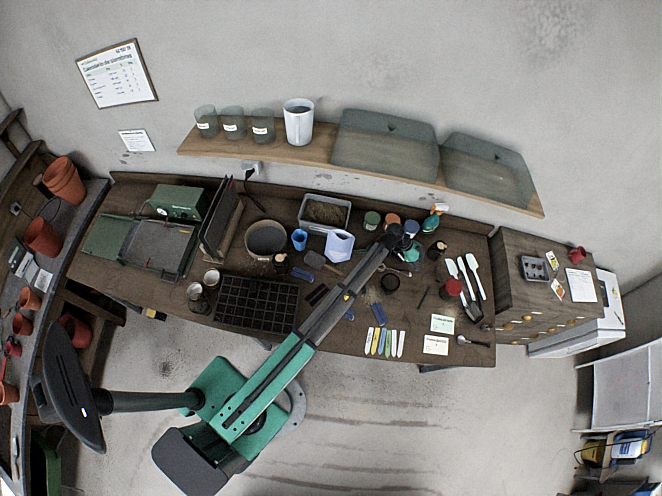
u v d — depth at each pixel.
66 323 1.436
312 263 1.235
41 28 0.437
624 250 1.042
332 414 1.649
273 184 1.333
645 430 0.636
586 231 1.060
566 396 1.570
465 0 0.435
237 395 0.704
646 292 1.199
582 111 0.553
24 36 0.421
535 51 0.475
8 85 0.639
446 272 1.229
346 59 0.712
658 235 0.765
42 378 0.232
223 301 1.093
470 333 1.088
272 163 1.211
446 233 1.333
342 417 1.640
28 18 0.346
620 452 0.761
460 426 1.572
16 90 0.698
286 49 0.706
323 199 1.291
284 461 1.480
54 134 1.088
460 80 0.674
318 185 1.299
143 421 1.520
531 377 1.703
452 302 1.159
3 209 0.987
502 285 1.178
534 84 0.574
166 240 1.215
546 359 1.765
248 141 0.895
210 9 0.574
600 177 0.737
